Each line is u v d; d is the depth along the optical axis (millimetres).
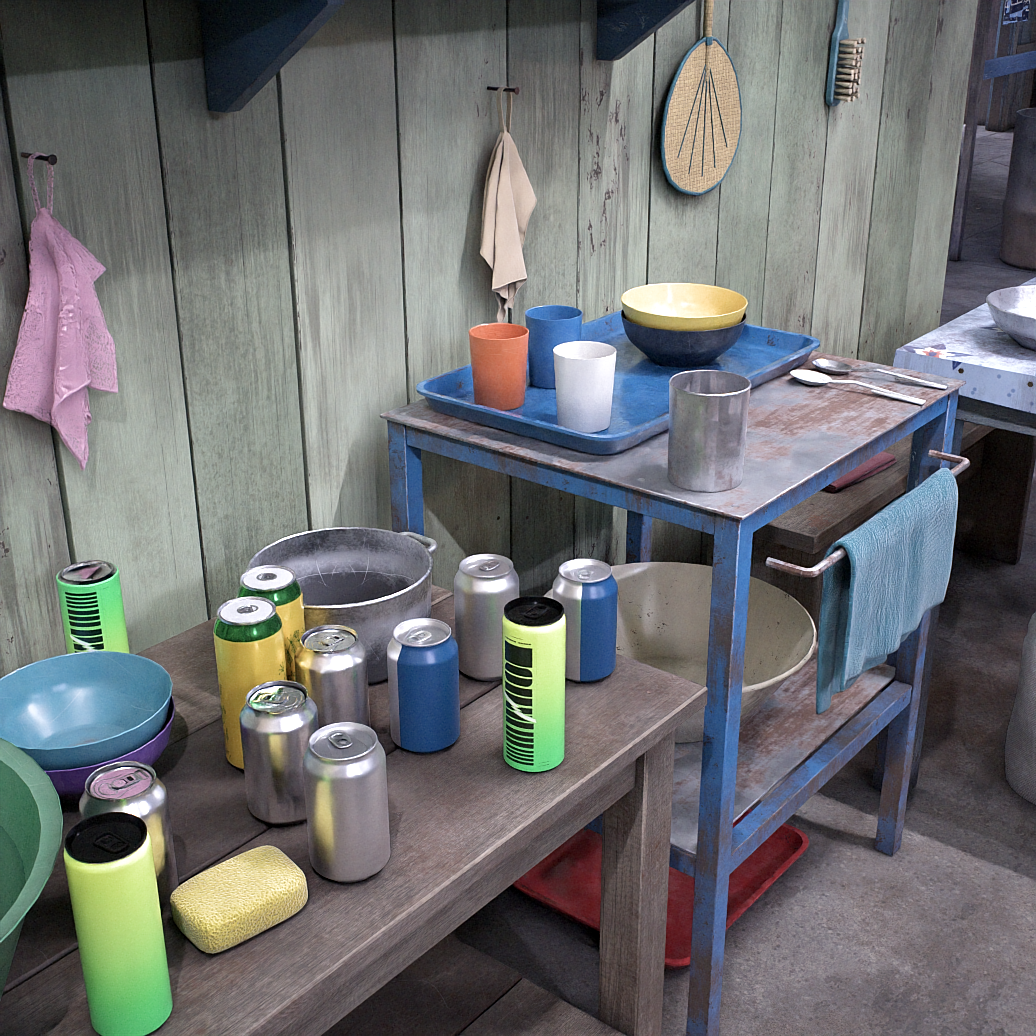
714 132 2178
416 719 1285
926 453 1852
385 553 1546
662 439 1625
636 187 2085
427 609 1457
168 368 1483
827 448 1596
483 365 1686
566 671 1421
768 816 1693
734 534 1436
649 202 2125
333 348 1668
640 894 1477
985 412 1948
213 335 1522
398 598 1399
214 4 1383
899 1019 1790
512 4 1765
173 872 1100
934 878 2051
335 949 1063
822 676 1608
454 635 1524
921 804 2221
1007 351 1941
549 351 1763
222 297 1519
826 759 1807
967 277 5423
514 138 1834
